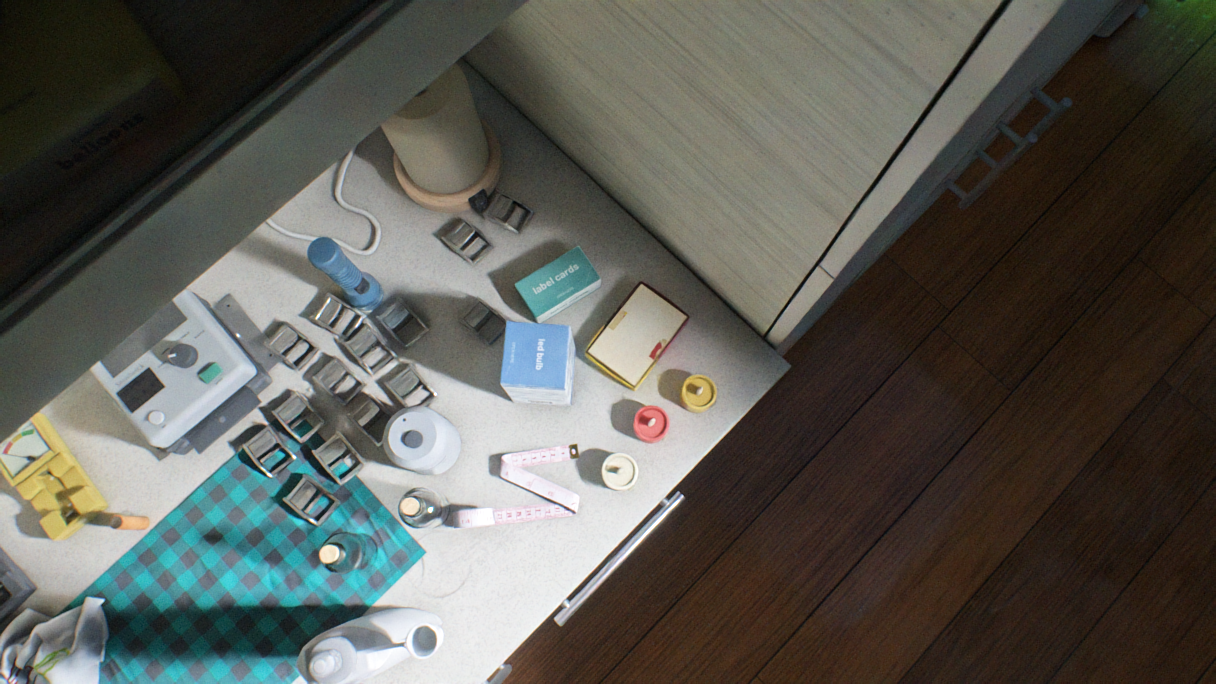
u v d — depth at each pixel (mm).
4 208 338
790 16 472
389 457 824
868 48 442
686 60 602
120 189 316
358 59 337
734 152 652
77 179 359
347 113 357
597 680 1648
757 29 506
